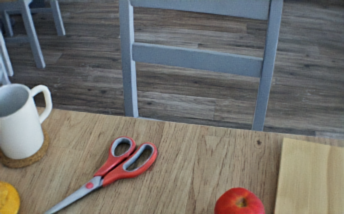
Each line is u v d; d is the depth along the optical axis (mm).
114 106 1786
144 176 544
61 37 2294
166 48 930
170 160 566
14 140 528
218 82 1909
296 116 1708
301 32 2290
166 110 1758
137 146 589
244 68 907
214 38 2231
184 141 595
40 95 1863
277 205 481
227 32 2283
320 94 1825
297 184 505
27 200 509
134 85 1028
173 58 940
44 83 1938
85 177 543
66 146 590
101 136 606
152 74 1970
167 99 1817
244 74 916
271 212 490
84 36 2289
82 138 603
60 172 550
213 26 2341
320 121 1678
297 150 553
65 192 522
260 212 435
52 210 489
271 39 842
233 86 1882
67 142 597
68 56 2125
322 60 2054
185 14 2469
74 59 2099
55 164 562
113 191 524
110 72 1992
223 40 2213
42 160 568
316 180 509
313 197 487
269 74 892
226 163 559
